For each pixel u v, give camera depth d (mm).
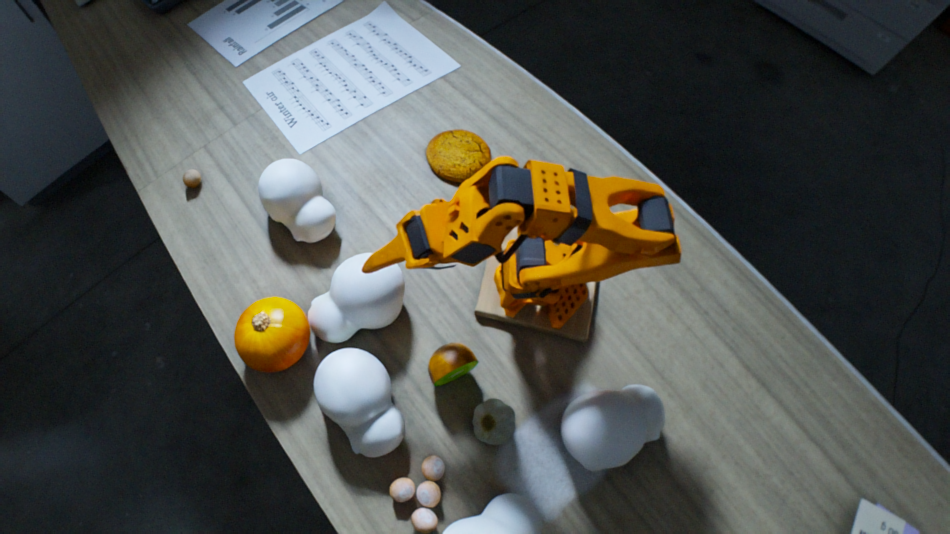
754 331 475
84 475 1520
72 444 1571
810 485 405
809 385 440
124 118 804
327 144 687
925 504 369
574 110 633
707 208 1431
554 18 1869
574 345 517
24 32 1422
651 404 430
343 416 478
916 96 1403
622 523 439
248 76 777
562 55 1783
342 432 535
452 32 730
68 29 980
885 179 1322
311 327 558
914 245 1223
